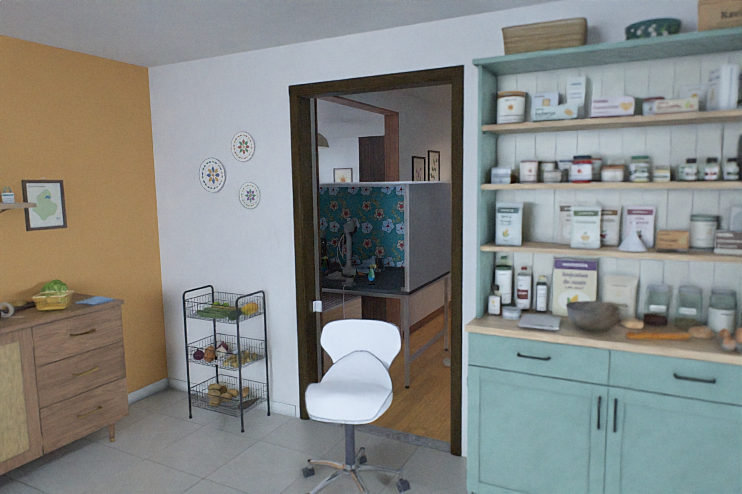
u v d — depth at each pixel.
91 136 3.384
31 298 3.091
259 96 3.324
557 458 2.280
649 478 2.118
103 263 3.497
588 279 2.459
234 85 3.406
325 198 5.210
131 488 2.688
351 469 2.556
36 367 2.691
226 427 3.347
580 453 2.232
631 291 2.380
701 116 2.005
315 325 3.460
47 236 3.159
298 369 3.415
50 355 2.745
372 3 2.463
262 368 3.571
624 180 2.404
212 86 3.492
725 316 2.188
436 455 2.969
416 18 2.700
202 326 3.789
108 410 3.063
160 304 3.931
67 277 3.280
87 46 3.153
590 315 2.184
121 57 3.436
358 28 2.861
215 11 2.546
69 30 2.823
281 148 3.292
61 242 3.237
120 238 3.604
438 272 4.413
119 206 3.587
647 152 2.349
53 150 3.169
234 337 3.602
